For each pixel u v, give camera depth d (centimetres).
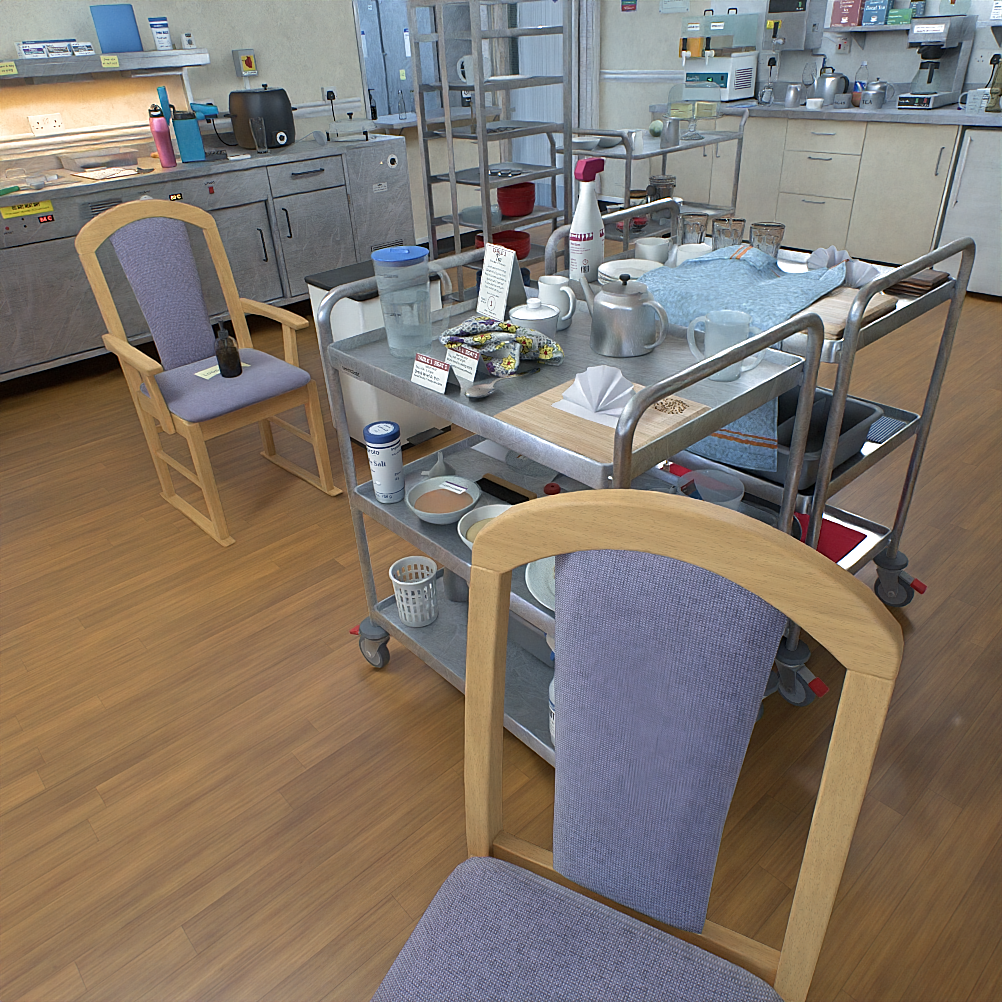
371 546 248.3
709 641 77.3
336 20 460.8
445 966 88.6
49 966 139.2
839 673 190.8
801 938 84.3
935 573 222.3
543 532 84.5
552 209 319.5
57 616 225.5
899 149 421.5
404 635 177.9
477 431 124.5
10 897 151.0
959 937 135.6
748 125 478.7
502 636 92.8
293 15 443.5
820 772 166.3
